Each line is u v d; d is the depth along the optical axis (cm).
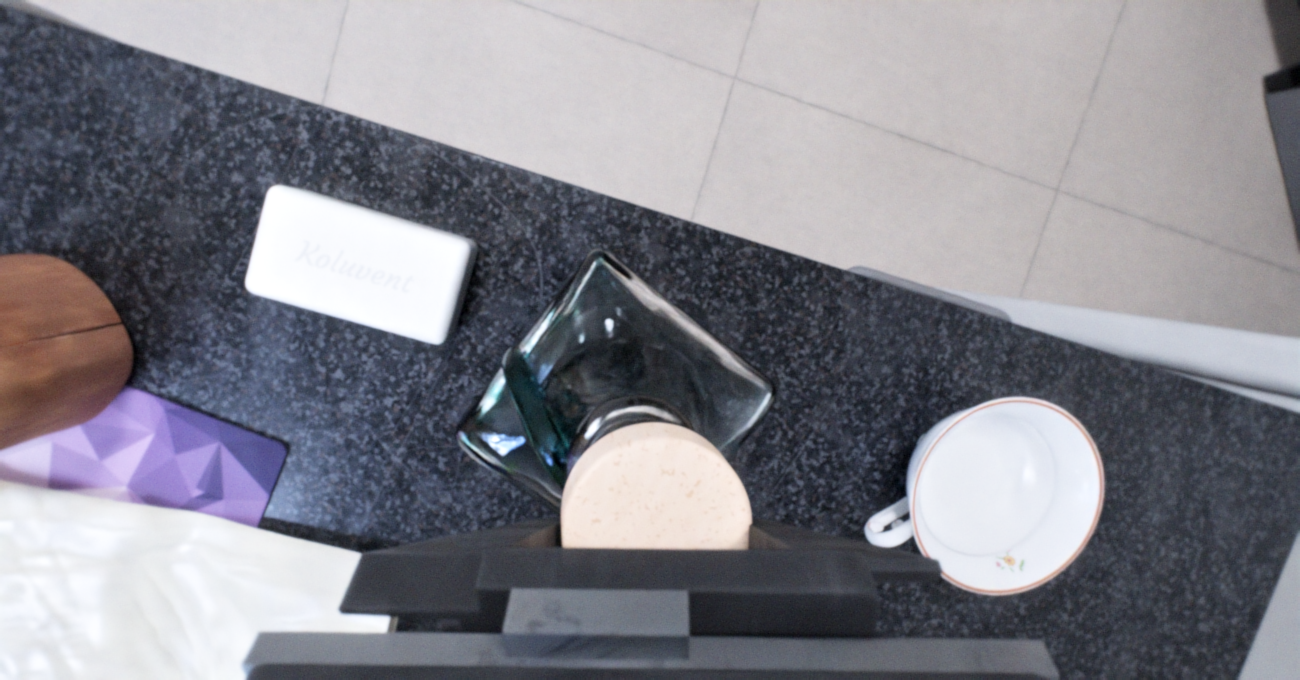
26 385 29.0
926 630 44.0
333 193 36.7
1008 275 137.2
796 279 40.1
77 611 36.5
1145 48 134.1
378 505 39.2
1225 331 70.9
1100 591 45.0
